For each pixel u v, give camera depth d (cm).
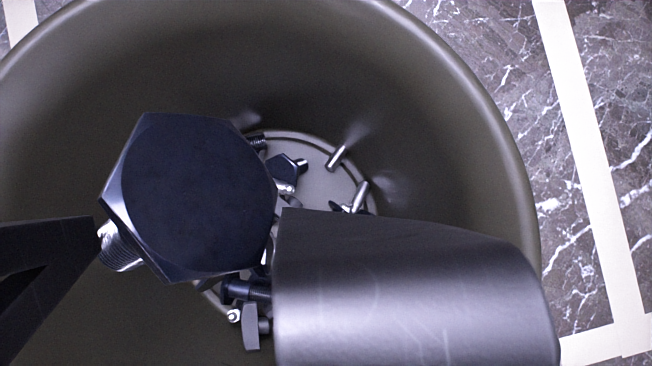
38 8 45.0
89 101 25.0
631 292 43.9
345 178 43.8
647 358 43.6
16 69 21.0
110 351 28.7
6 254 7.8
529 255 20.5
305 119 40.1
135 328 32.2
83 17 21.2
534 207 20.7
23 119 22.3
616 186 44.4
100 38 22.3
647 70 44.9
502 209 21.3
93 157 28.5
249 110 38.2
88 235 10.2
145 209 7.4
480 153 21.6
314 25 23.0
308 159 43.8
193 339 36.6
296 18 22.9
